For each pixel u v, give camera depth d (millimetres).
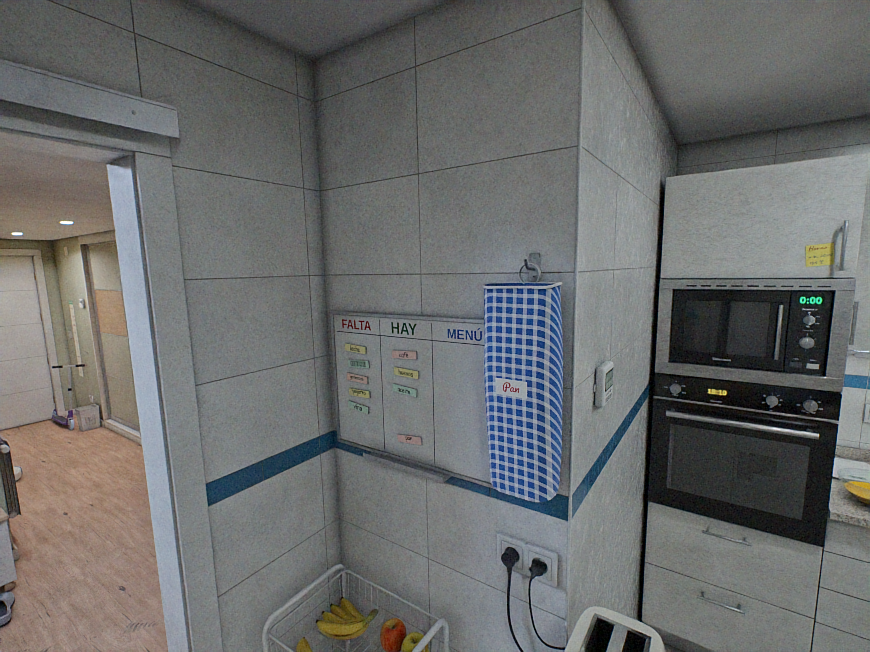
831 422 1552
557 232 894
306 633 1346
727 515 1748
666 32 1115
